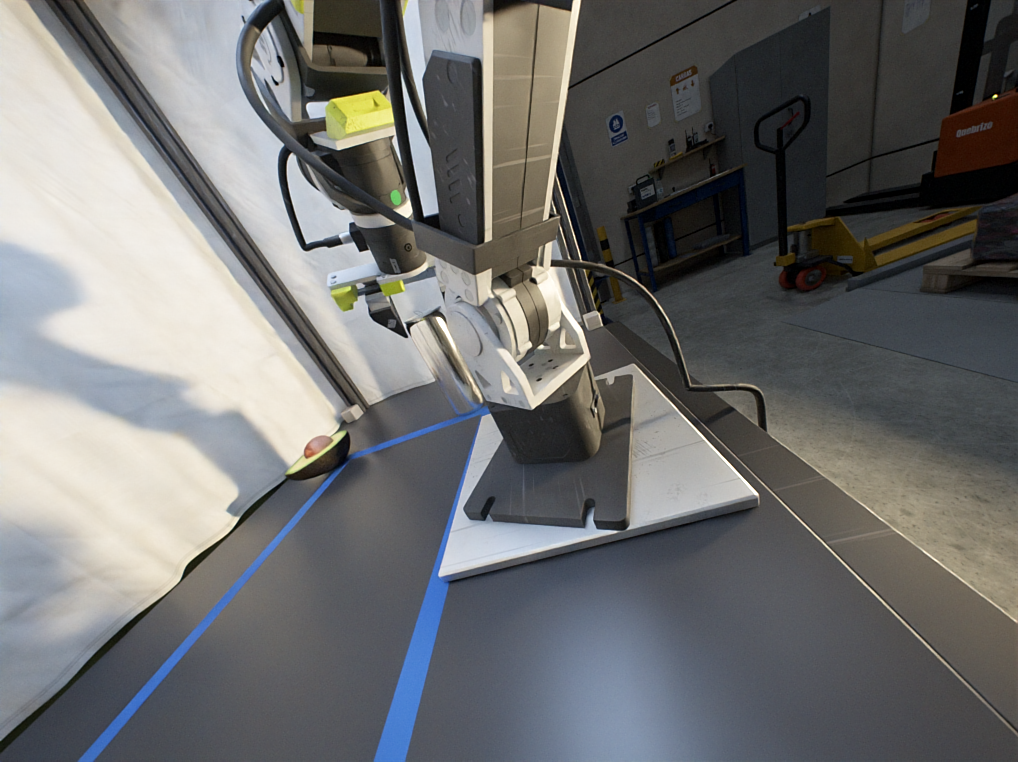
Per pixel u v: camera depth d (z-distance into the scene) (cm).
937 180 238.8
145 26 44.5
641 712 11.4
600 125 332.4
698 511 16.5
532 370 24.8
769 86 285.8
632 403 26.7
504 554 18.9
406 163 14.6
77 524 28.8
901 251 189.7
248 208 54.0
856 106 325.9
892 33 293.7
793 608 12.3
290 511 38.2
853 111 327.6
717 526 16.3
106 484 32.7
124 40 44.7
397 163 27.2
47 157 37.1
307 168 27.8
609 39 303.4
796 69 280.7
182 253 46.6
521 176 15.1
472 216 15.0
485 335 19.2
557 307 21.7
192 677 21.3
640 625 13.8
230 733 16.8
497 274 18.2
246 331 52.0
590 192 359.2
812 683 10.5
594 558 17.4
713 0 292.0
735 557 14.7
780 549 14.2
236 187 52.7
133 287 40.2
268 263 56.0
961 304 134.4
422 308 61.2
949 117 221.3
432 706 14.2
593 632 14.3
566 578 17.0
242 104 48.6
